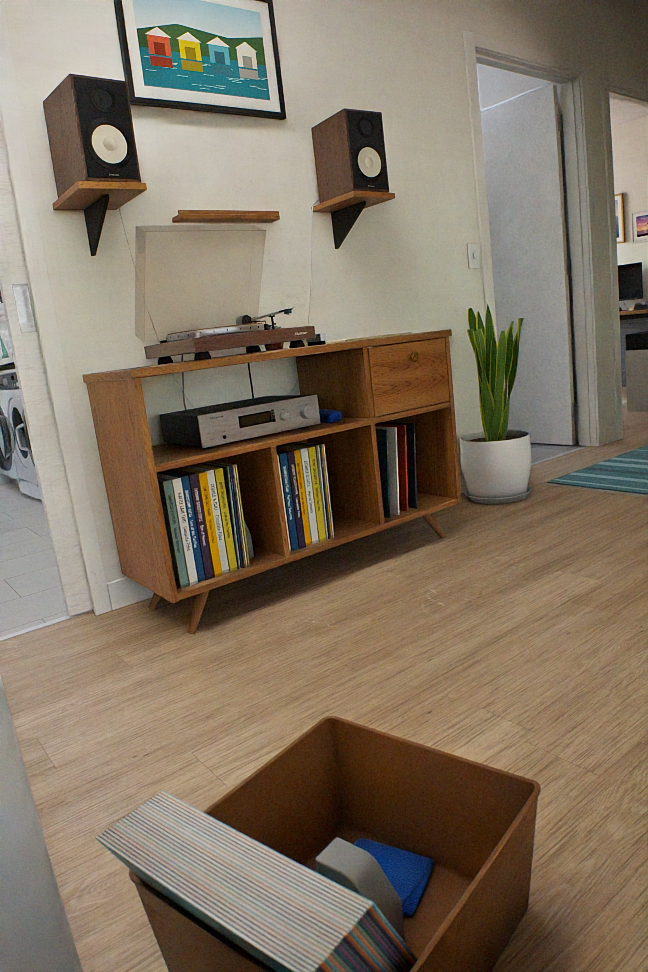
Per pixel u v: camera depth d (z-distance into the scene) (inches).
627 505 106.03
